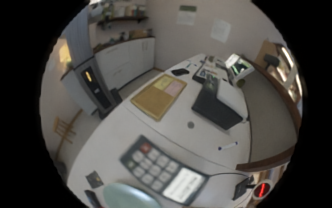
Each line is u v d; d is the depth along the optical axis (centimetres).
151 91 29.9
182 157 17.7
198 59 70.5
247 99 39.7
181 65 50.8
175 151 18.6
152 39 112.0
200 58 75.6
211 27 60.5
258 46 31.2
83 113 81.0
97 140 15.1
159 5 51.0
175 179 9.8
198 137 21.8
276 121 8.7
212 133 23.0
